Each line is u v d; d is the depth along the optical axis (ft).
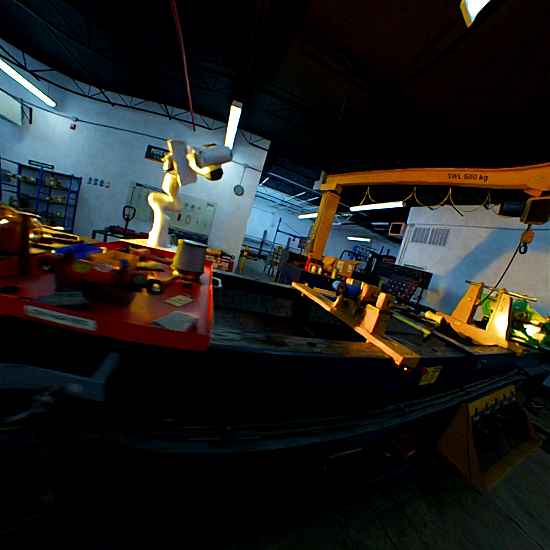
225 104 13.898
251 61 7.050
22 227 1.118
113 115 13.979
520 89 6.102
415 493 2.891
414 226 22.878
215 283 3.678
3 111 10.625
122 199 16.296
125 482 1.057
